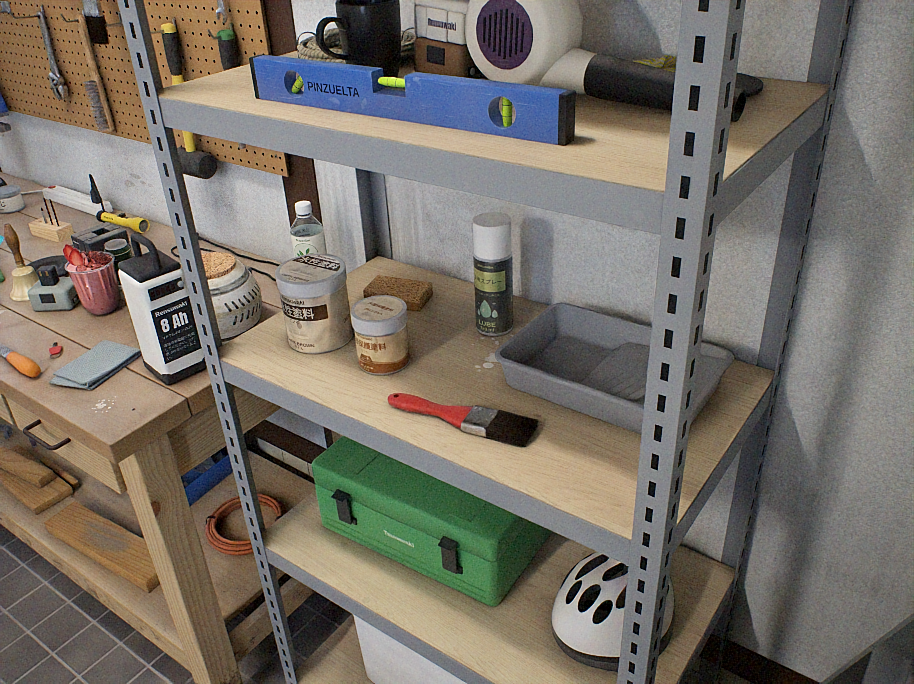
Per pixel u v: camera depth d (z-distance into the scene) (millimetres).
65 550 1923
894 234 1016
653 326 765
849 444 1185
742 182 759
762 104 913
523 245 1382
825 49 964
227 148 1710
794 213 1076
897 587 1246
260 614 1755
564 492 992
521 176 780
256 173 1727
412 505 1366
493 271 1254
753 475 1308
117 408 1341
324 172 1598
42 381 1423
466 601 1383
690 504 965
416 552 1414
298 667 1776
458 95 857
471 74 1040
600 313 1257
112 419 1315
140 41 1037
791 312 1128
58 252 1906
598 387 1132
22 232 2024
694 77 635
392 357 1220
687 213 691
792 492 1283
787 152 869
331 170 1583
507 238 1238
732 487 1350
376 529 1450
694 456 1039
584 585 1247
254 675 1877
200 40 1605
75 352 1504
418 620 1353
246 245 1869
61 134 2148
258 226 1808
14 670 1912
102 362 1447
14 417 1573
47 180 2315
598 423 1107
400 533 1413
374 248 1592
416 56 1060
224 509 1985
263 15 1475
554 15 913
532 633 1320
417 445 1084
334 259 1297
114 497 2080
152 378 1416
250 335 1355
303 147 947
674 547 948
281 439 2171
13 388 1412
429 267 1543
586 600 1369
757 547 1376
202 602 1551
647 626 965
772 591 1400
